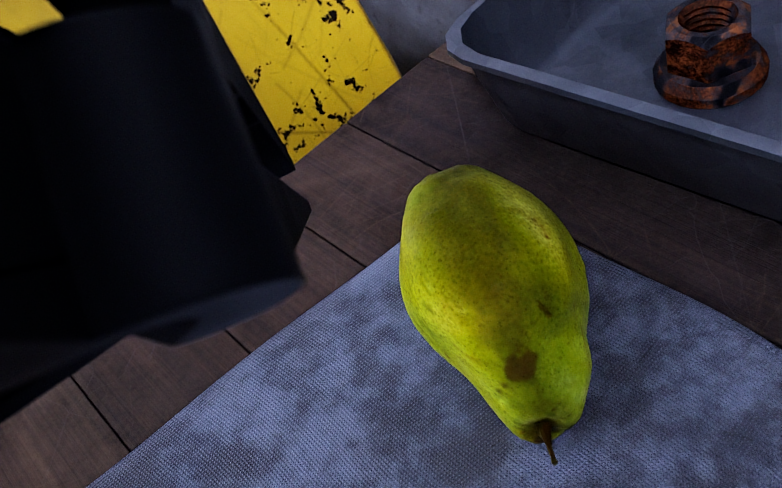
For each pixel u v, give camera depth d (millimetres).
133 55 52
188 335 61
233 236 51
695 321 298
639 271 321
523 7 398
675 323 299
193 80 54
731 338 289
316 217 395
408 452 297
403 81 447
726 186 316
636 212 341
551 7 409
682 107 367
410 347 327
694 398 278
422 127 417
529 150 383
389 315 340
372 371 324
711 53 347
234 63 109
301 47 792
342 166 415
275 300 61
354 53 818
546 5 407
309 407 321
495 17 389
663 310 304
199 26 57
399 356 325
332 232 385
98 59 51
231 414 330
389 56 831
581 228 343
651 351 295
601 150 355
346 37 812
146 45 53
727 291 304
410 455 296
